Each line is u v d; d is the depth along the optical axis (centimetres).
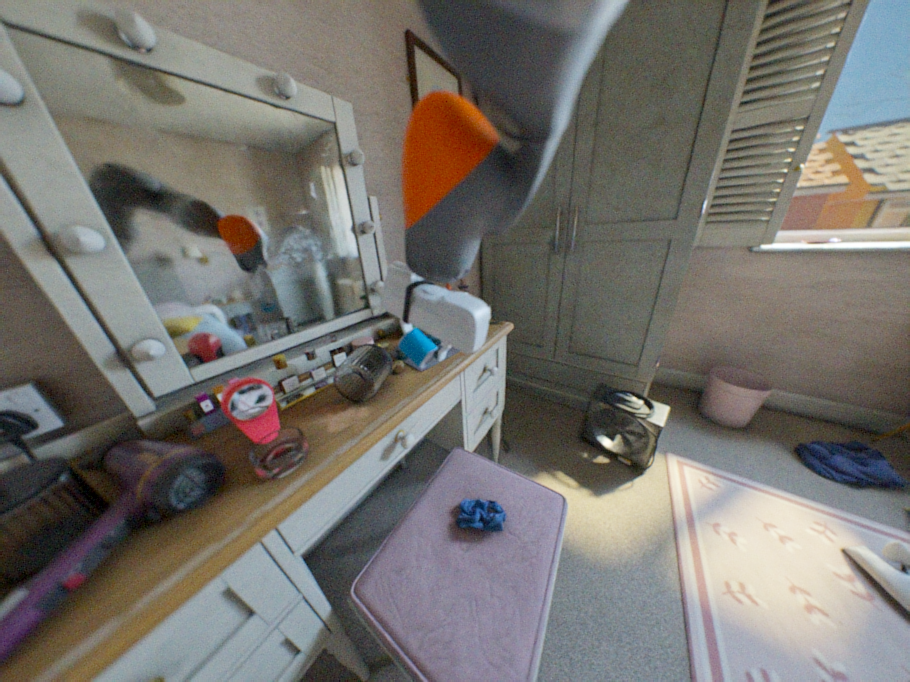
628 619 64.2
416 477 112.8
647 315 108.8
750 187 101.4
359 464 41.9
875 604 60.6
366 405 48.9
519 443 127.2
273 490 32.1
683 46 74.6
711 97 74.7
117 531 24.7
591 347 129.4
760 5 83.1
